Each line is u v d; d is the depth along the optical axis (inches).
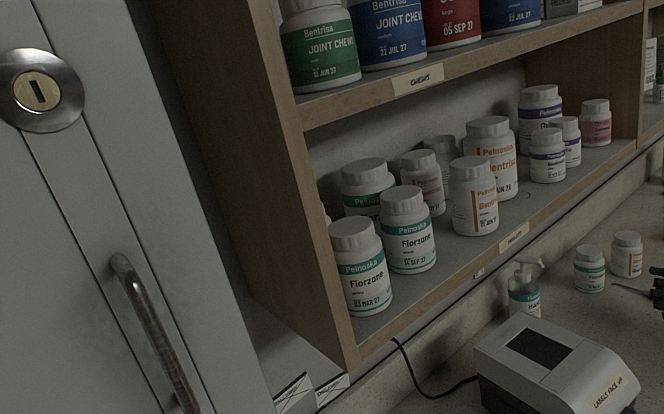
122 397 8.77
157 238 8.63
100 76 7.54
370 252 16.66
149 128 8.18
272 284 18.93
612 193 48.55
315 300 15.62
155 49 17.74
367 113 24.95
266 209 15.89
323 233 14.01
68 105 7.26
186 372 9.54
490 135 23.71
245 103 13.66
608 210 48.71
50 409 7.99
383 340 16.94
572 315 35.19
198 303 9.43
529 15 21.37
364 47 17.48
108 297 8.27
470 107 30.78
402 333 31.07
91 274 8.04
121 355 8.61
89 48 7.36
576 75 31.30
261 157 14.36
